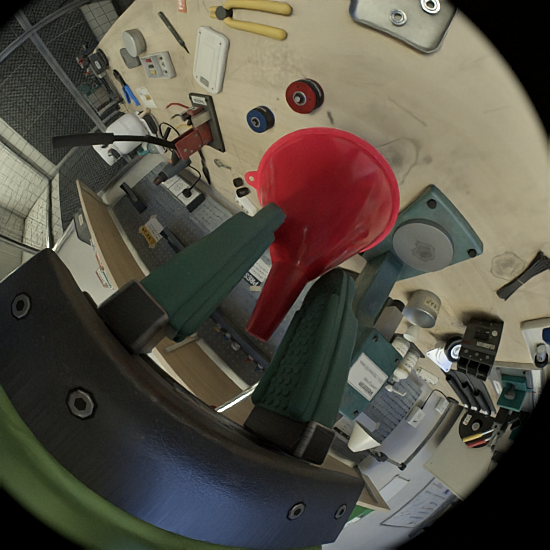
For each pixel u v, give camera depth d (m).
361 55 0.075
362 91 0.111
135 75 0.350
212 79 0.224
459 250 0.113
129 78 0.386
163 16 0.111
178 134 0.554
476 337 0.096
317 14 0.057
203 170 0.671
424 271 0.188
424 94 0.061
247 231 0.056
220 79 0.218
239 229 0.055
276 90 0.189
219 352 0.570
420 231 0.152
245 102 0.249
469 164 0.064
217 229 0.052
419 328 0.287
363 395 0.110
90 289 0.756
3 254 0.795
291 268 0.082
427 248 0.154
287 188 0.091
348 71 0.101
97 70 0.330
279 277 0.082
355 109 0.136
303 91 0.146
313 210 0.080
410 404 0.357
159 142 0.322
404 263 0.221
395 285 0.300
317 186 0.080
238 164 0.464
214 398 0.365
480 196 0.067
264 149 0.334
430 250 0.151
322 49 0.095
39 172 1.178
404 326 0.352
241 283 0.638
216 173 0.632
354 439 0.270
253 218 0.061
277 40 0.111
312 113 0.186
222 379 0.488
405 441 0.296
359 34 0.055
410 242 0.177
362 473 0.271
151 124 0.583
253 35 0.117
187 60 0.214
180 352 0.449
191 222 0.782
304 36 0.090
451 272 0.151
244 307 0.610
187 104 0.362
